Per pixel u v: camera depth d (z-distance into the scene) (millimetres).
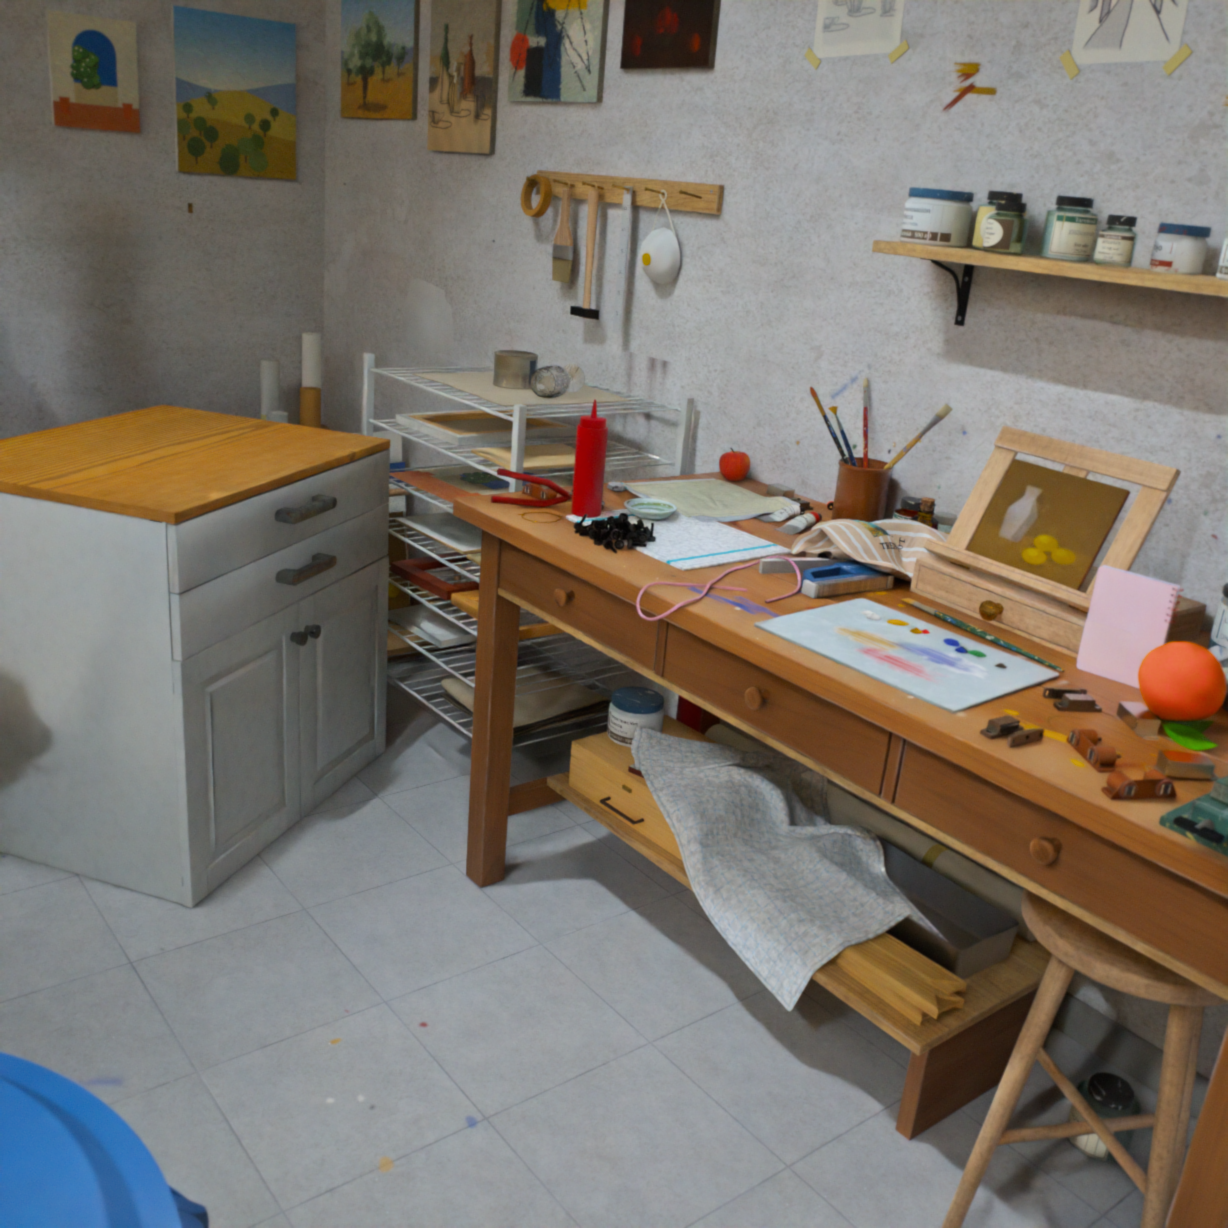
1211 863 1186
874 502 2235
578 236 2962
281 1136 1793
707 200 2567
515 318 3227
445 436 2769
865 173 2254
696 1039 2079
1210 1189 1279
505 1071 1965
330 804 2731
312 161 3937
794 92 2360
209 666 2223
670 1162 1810
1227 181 1747
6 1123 815
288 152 3860
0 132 3372
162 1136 1773
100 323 3694
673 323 2735
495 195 3218
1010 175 2020
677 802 2220
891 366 2272
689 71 2579
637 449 2901
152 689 2180
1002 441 1893
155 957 2164
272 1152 1763
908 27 2134
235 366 3994
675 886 2531
